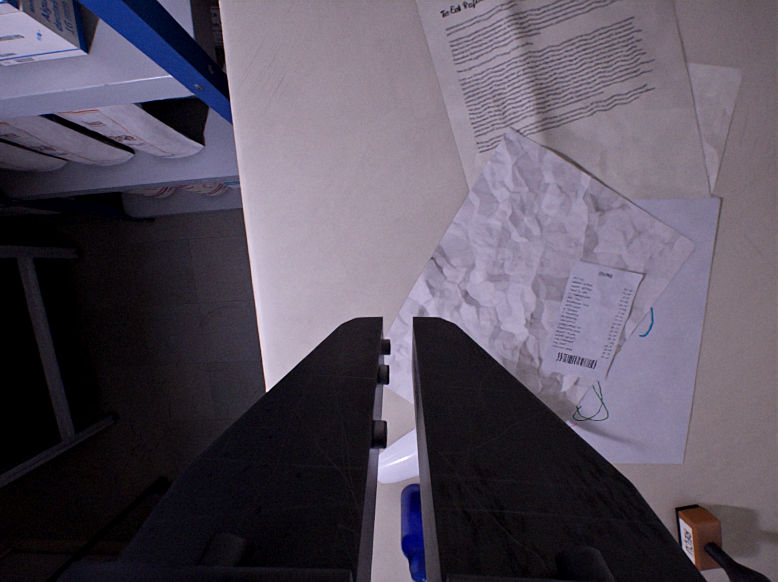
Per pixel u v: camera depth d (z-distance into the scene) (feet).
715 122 0.770
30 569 4.514
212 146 2.262
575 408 0.902
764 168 0.780
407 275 0.876
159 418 4.326
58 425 3.600
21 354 3.443
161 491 4.178
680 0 0.736
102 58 1.093
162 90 1.169
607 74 0.767
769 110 0.759
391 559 1.019
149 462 4.444
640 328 0.855
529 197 0.815
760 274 0.818
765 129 0.766
